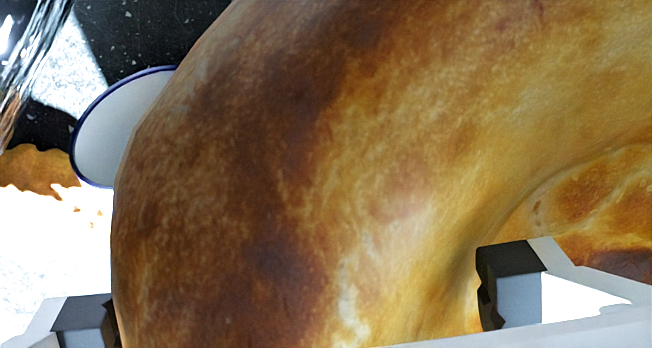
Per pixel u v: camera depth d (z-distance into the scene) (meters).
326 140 0.127
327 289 0.129
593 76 0.145
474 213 0.146
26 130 0.479
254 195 0.127
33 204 0.460
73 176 0.463
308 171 0.127
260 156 0.127
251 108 0.128
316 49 0.128
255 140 0.127
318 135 0.127
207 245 0.127
